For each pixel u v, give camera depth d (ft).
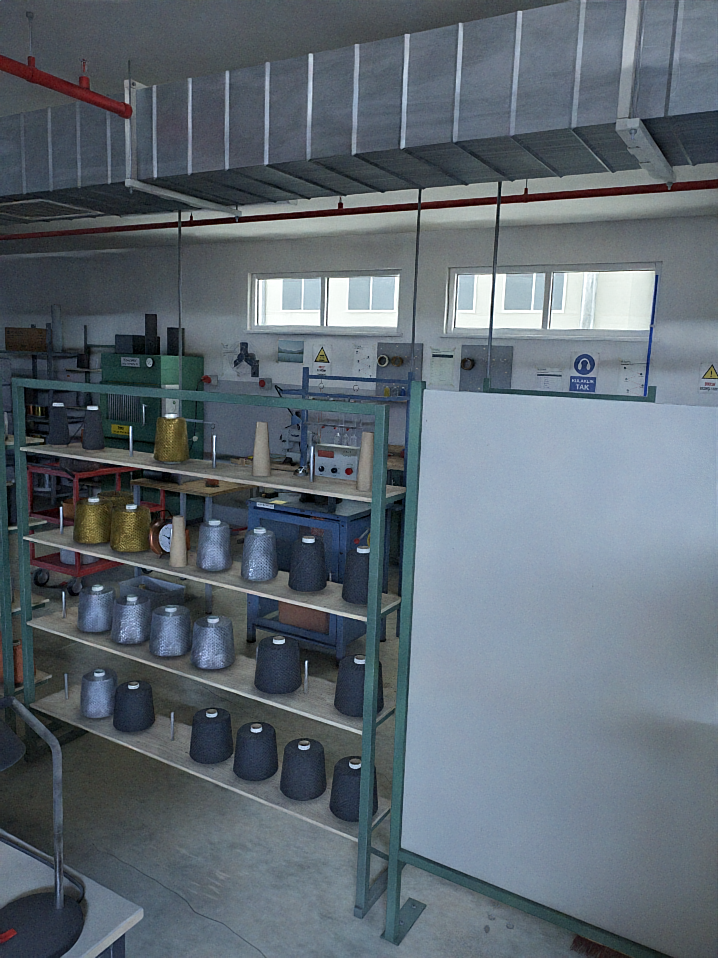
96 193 9.910
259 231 20.480
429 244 19.443
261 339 22.561
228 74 8.142
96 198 10.245
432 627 6.509
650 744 5.673
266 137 7.984
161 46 8.208
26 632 9.661
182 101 8.513
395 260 19.991
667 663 5.538
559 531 5.832
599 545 5.688
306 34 7.761
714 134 6.453
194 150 8.511
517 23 6.517
